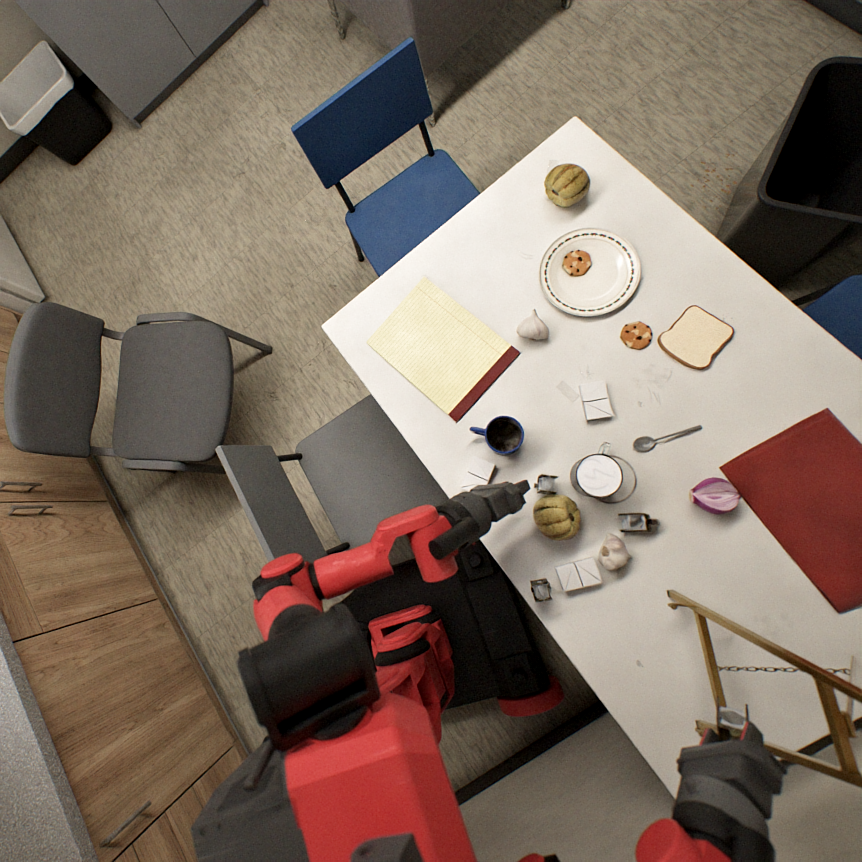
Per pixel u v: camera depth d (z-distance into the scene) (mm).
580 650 1128
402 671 1063
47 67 2572
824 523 1034
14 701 1339
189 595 2226
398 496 1576
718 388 1126
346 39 2423
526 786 1553
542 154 1320
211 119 2587
